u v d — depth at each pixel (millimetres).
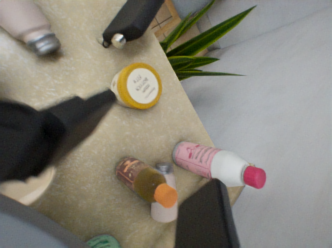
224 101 798
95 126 90
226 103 774
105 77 328
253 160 464
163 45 608
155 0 272
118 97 315
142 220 383
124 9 313
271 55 941
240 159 307
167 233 403
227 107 743
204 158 339
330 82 563
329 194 338
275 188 380
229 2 1361
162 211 352
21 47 263
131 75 293
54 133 56
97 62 320
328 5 1097
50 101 283
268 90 690
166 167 365
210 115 760
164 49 630
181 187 440
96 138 323
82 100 67
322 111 485
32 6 237
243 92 777
